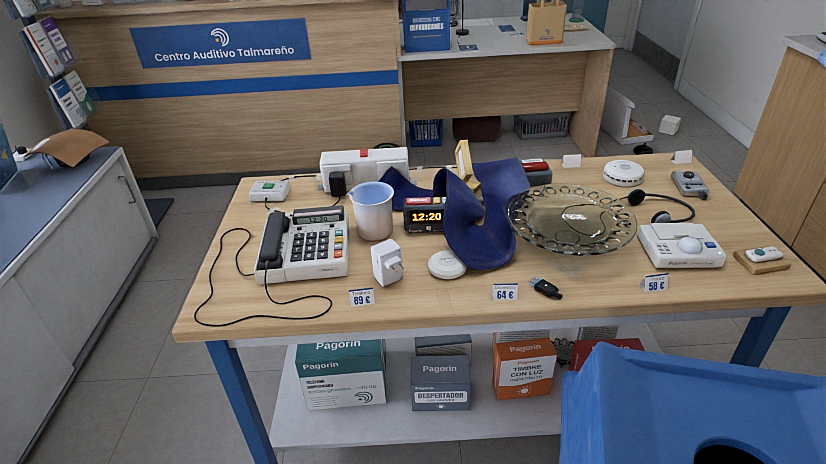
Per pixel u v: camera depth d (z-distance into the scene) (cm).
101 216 224.6
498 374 156.4
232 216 142.3
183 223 292.5
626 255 121.0
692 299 108.4
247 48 273.6
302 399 166.2
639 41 485.6
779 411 88.5
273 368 205.1
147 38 268.7
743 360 127.1
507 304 109.7
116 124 296.3
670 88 421.3
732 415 88.3
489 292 112.9
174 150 307.3
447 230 122.4
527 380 158.0
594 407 89.2
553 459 169.2
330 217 128.2
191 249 272.0
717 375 93.9
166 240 279.7
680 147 338.8
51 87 242.0
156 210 301.2
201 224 290.8
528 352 153.4
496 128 351.2
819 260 221.0
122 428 186.0
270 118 297.7
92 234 217.4
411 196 145.6
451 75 322.7
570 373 111.1
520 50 281.3
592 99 314.4
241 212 143.7
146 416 189.7
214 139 304.1
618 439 82.8
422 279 117.4
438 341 166.4
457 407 159.2
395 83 287.9
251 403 131.6
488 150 347.6
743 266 116.1
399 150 148.1
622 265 118.2
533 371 155.7
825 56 204.9
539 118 348.3
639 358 96.7
